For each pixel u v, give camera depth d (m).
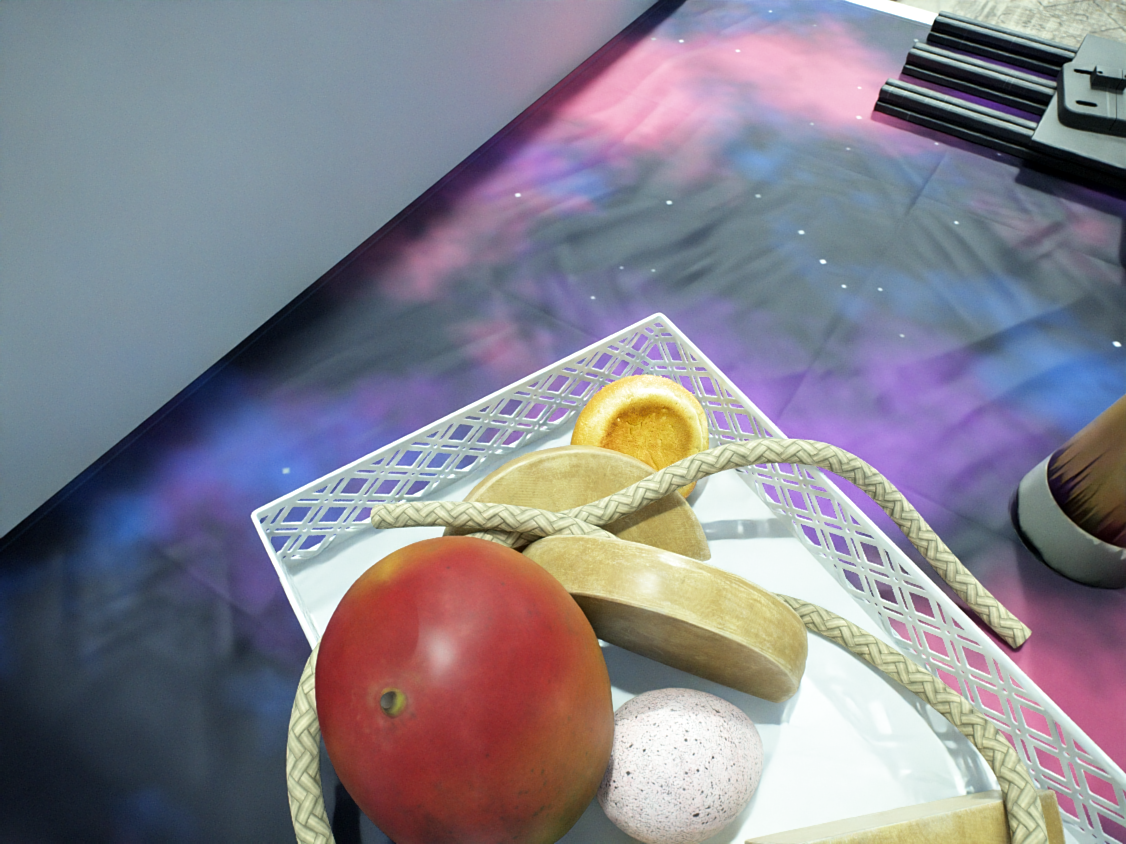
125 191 0.391
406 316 0.519
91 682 0.376
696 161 0.618
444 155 0.596
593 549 0.319
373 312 0.521
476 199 0.591
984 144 0.627
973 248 0.557
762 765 0.321
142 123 0.382
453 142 0.598
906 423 0.466
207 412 0.472
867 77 0.689
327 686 0.242
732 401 0.407
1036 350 0.500
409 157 0.562
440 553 0.263
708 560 0.406
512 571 0.266
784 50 0.717
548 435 0.454
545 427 0.450
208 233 0.445
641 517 0.377
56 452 0.426
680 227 0.571
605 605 0.313
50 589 0.405
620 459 0.376
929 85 0.682
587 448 0.378
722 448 0.366
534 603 0.258
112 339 0.424
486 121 0.621
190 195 0.424
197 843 0.335
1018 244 0.559
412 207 0.586
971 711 0.330
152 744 0.359
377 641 0.238
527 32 0.613
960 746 0.351
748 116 0.655
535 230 0.570
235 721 0.365
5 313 0.368
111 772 0.352
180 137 0.403
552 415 0.470
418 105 0.545
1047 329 0.510
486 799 0.233
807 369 0.491
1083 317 0.517
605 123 0.649
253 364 0.495
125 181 0.389
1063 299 0.527
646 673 0.371
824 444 0.365
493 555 0.270
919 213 0.580
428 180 0.593
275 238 0.490
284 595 0.402
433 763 0.226
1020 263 0.548
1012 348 0.501
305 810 0.281
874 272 0.543
